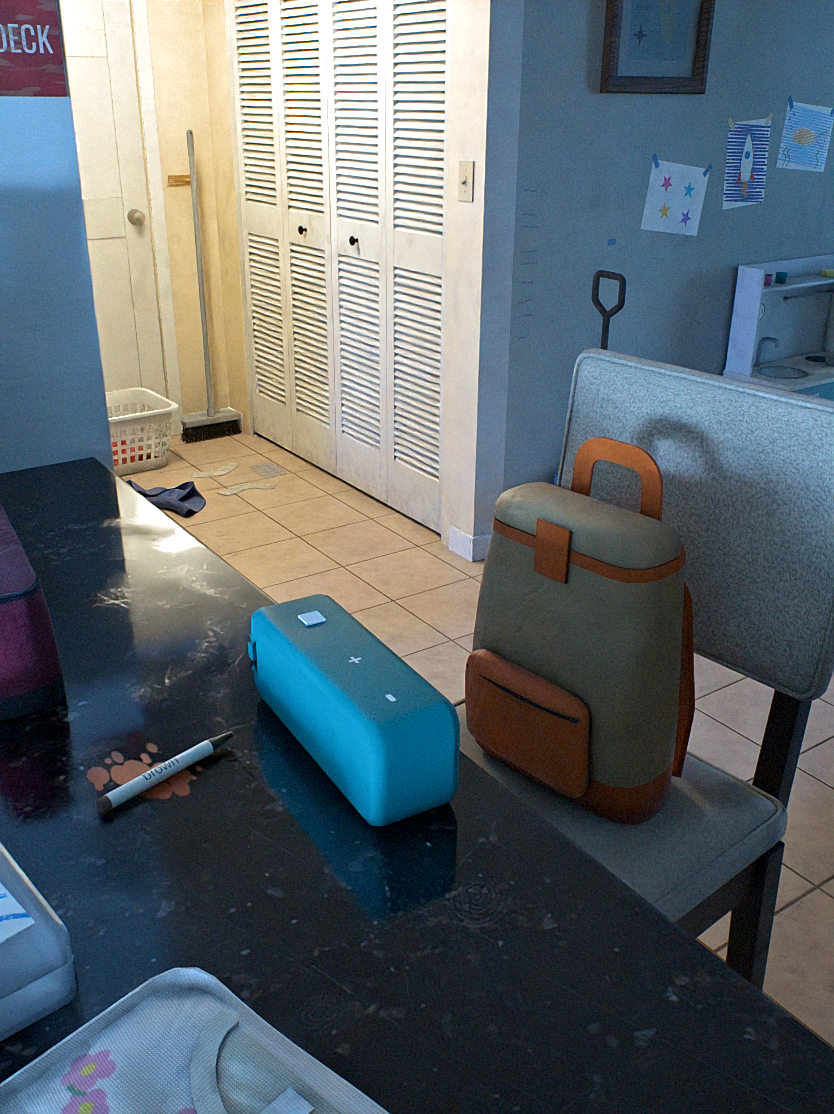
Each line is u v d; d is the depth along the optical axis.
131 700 0.662
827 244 3.973
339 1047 0.421
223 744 0.617
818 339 4.107
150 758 0.604
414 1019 0.434
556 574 0.979
